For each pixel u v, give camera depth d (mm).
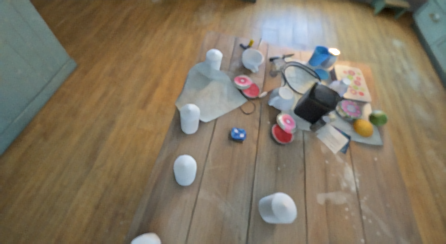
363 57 2205
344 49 2268
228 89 927
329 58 980
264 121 840
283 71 1005
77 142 1533
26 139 1530
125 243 590
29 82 1537
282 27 2455
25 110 1549
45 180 1372
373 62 2166
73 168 1424
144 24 2382
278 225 631
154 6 2601
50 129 1584
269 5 2722
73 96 1767
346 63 1057
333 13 2673
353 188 702
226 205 657
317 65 1021
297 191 690
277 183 702
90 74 1916
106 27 2322
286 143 778
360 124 813
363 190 700
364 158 766
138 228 612
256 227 625
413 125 1736
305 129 824
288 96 847
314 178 716
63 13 2441
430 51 2243
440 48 2081
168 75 1948
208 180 698
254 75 984
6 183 1352
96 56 2054
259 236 612
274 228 626
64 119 1638
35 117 1638
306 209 659
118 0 2647
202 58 1036
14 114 1486
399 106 1846
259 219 638
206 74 961
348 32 2450
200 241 600
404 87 1980
